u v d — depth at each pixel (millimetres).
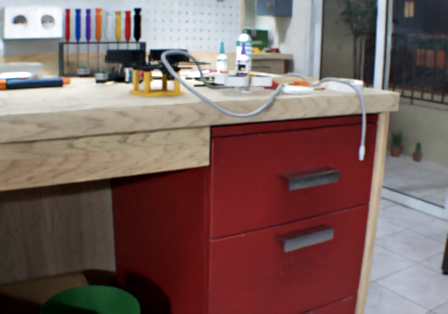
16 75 1016
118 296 1002
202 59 1457
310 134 947
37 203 1275
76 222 1346
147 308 1193
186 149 808
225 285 911
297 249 992
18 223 1256
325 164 985
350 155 1019
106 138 731
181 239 974
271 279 971
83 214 1353
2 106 686
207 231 879
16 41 1166
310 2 3408
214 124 794
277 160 916
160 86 991
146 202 1118
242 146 868
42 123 648
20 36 1127
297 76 1178
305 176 916
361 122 1019
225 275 906
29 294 1228
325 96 909
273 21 3791
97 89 919
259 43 3760
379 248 2275
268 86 975
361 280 1131
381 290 1867
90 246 1382
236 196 883
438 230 2487
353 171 1034
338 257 1066
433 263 2094
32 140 647
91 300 1010
